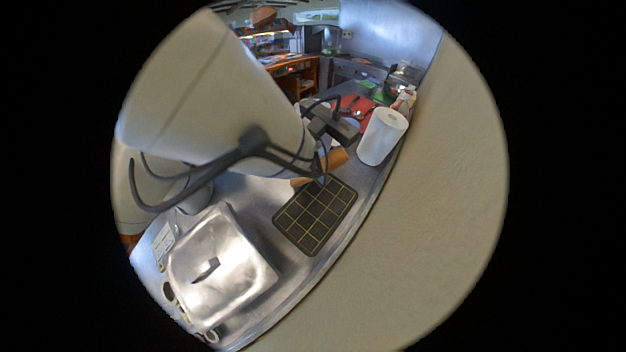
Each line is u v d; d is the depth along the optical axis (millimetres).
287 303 197
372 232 216
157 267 223
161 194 99
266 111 72
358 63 1306
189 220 343
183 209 330
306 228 348
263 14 704
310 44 1548
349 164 468
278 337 120
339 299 125
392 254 114
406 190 194
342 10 1039
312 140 158
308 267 293
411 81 1104
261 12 681
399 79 1099
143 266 200
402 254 99
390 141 338
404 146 415
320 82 1857
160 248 265
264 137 64
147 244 258
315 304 160
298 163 145
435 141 169
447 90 180
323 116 188
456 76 137
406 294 57
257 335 143
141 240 257
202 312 144
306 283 226
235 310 164
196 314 136
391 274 90
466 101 93
